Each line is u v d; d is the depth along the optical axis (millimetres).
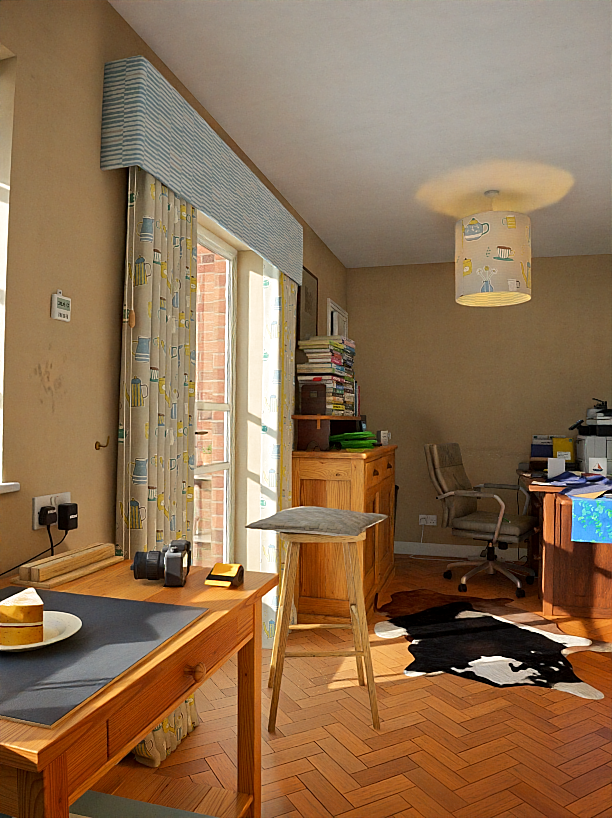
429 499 4960
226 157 2382
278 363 3044
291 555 2184
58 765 744
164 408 1954
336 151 2910
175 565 1352
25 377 1515
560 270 4689
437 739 2045
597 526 3011
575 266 4657
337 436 3584
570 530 3367
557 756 1919
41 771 719
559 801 1676
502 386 4806
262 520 2225
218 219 2315
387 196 3500
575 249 4495
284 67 2194
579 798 1690
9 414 1461
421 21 1913
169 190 1983
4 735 700
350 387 3844
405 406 5031
